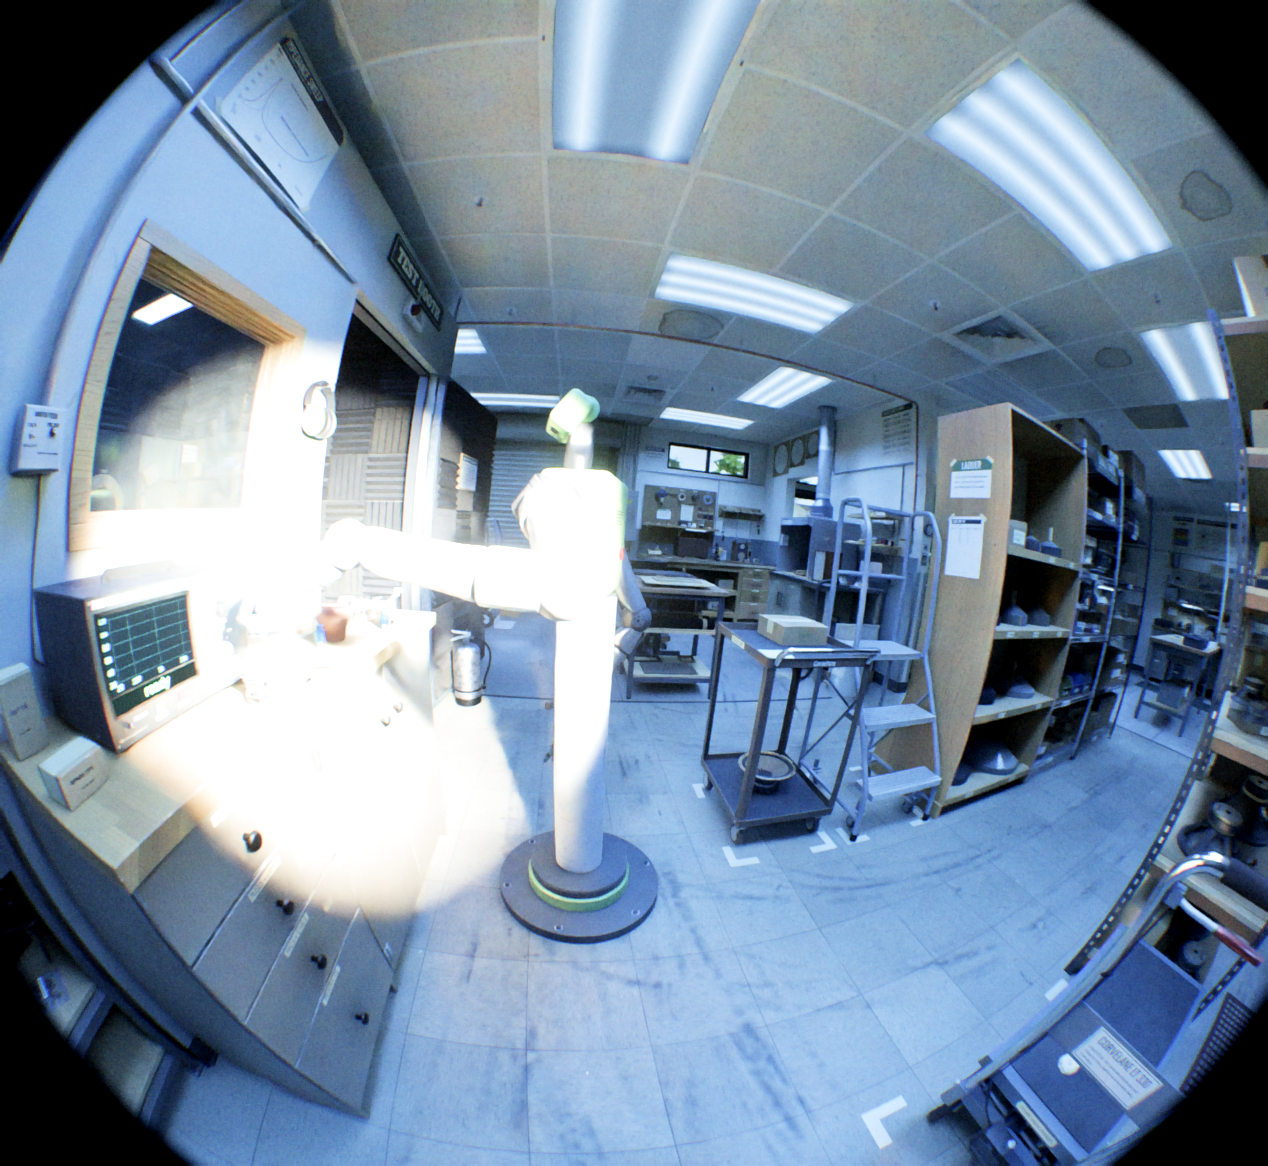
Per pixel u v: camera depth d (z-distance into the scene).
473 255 1.759
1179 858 0.354
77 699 0.187
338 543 0.480
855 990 0.764
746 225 1.478
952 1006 0.601
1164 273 0.480
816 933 1.020
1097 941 0.471
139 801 0.190
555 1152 0.298
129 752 0.239
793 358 3.010
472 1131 0.308
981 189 0.772
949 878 1.164
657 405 4.852
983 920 0.899
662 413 5.170
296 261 0.673
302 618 0.873
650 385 4.124
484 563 0.493
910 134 0.663
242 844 0.326
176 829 0.208
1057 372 1.833
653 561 4.155
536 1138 0.329
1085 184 0.419
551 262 1.905
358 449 2.168
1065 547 1.629
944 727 1.641
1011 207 0.777
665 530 6.261
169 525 0.501
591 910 1.076
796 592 4.054
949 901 1.043
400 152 0.853
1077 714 1.950
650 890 1.194
